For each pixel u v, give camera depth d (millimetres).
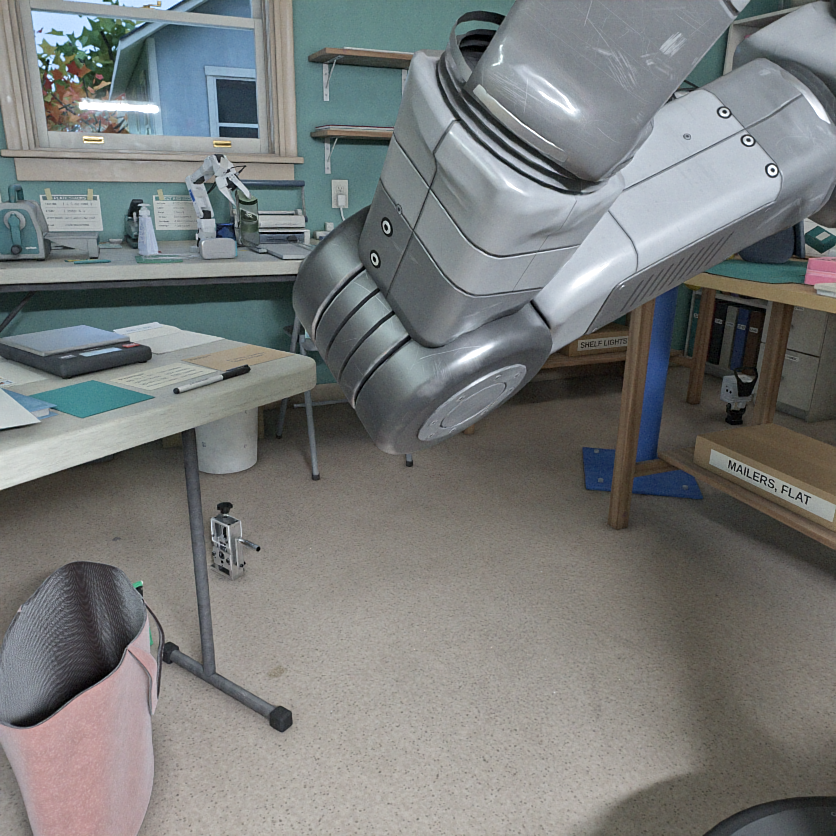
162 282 2238
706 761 1334
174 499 2338
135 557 1988
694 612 1789
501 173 235
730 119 390
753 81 400
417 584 1885
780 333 2214
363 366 337
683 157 380
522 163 238
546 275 309
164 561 1970
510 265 277
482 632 1694
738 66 446
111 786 1066
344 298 338
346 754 1333
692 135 385
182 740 1358
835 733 1407
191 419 990
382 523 2207
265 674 1539
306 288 353
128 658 1077
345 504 2327
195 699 1463
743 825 895
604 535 2162
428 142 249
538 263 291
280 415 2787
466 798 1245
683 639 1684
